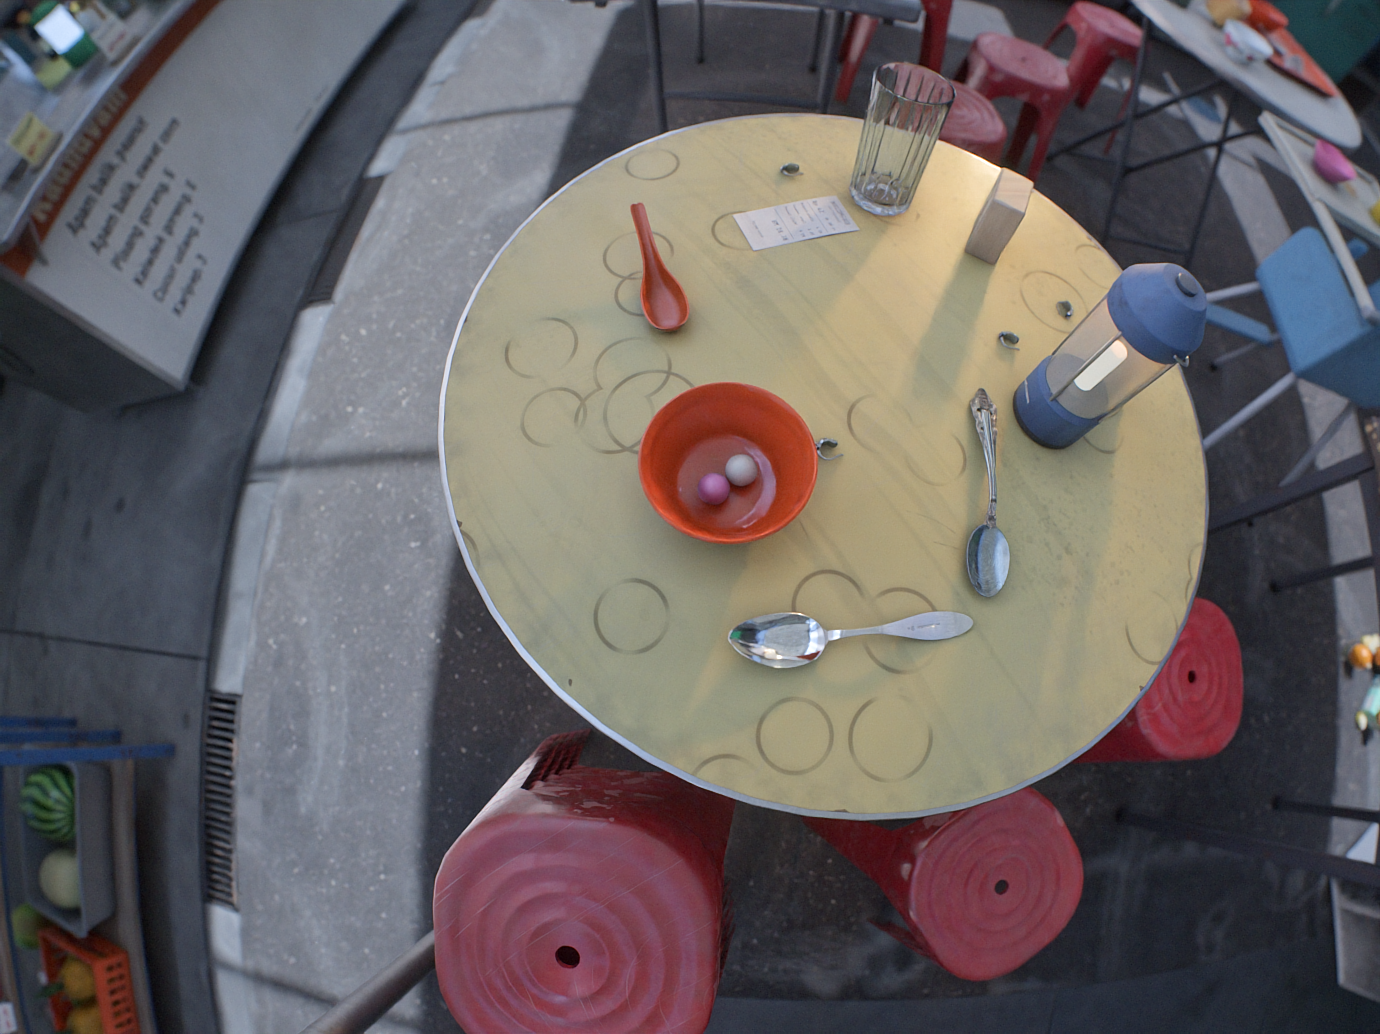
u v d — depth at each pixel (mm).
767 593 433
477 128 1335
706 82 1346
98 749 901
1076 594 432
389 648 1176
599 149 1313
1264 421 1231
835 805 418
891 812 417
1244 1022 1062
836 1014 1096
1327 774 1130
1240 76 536
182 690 1171
